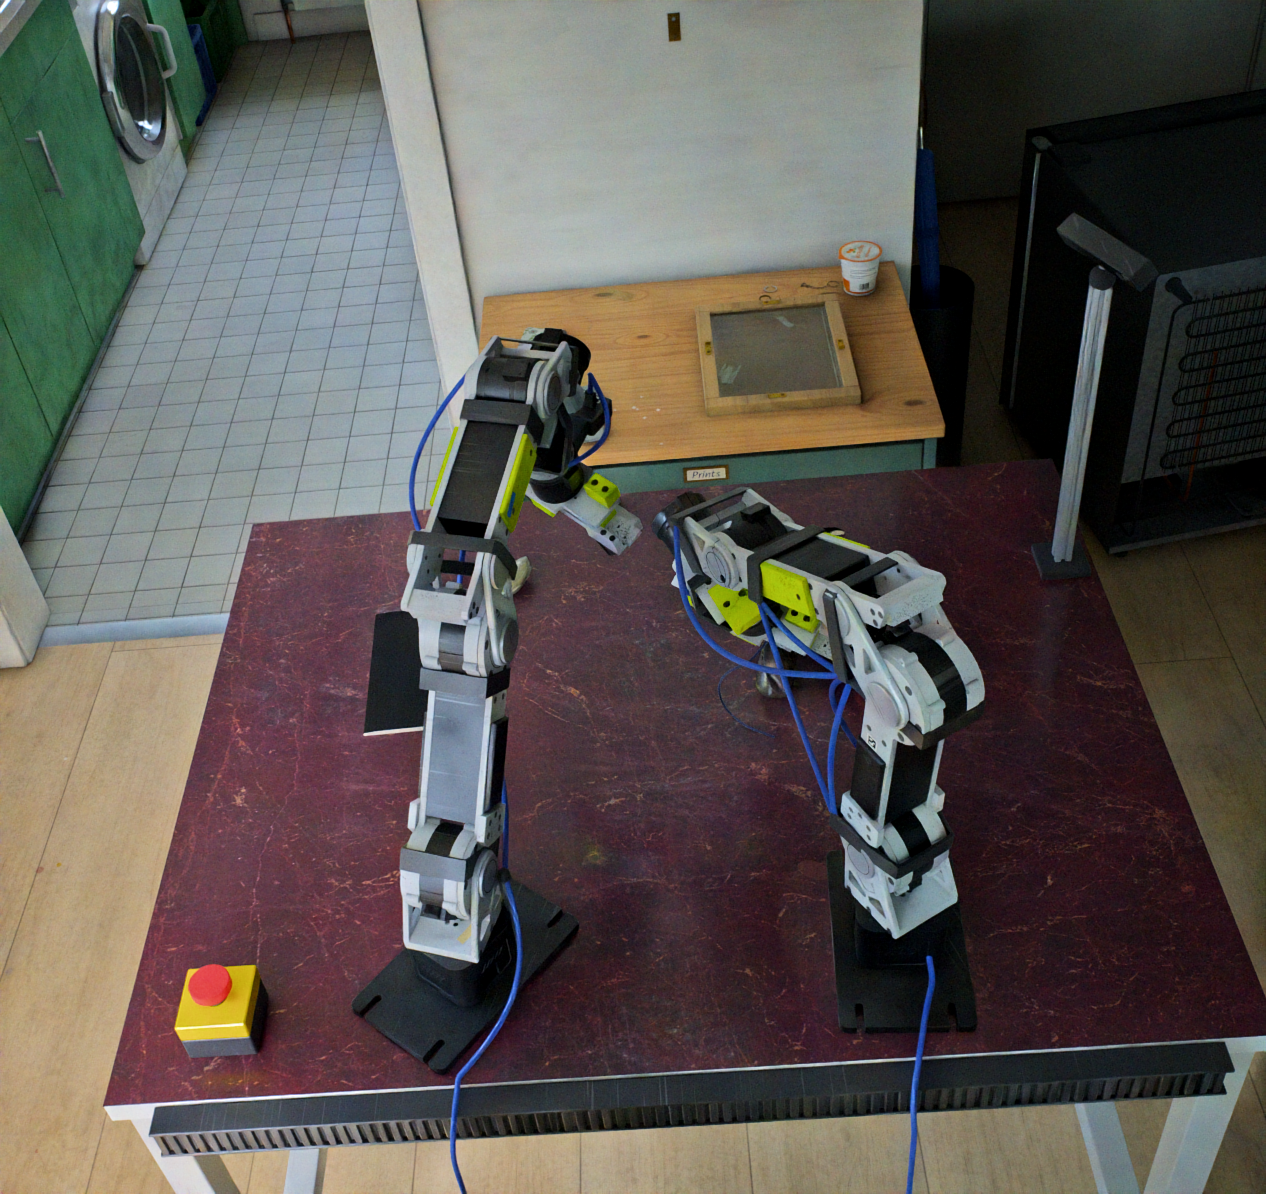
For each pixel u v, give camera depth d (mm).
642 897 1549
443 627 1346
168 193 4554
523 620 1883
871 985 1434
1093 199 2780
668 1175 2143
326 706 1802
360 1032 1460
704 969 1477
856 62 2261
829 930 1497
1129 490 3006
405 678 1817
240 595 1972
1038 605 1816
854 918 1467
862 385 2212
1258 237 2626
